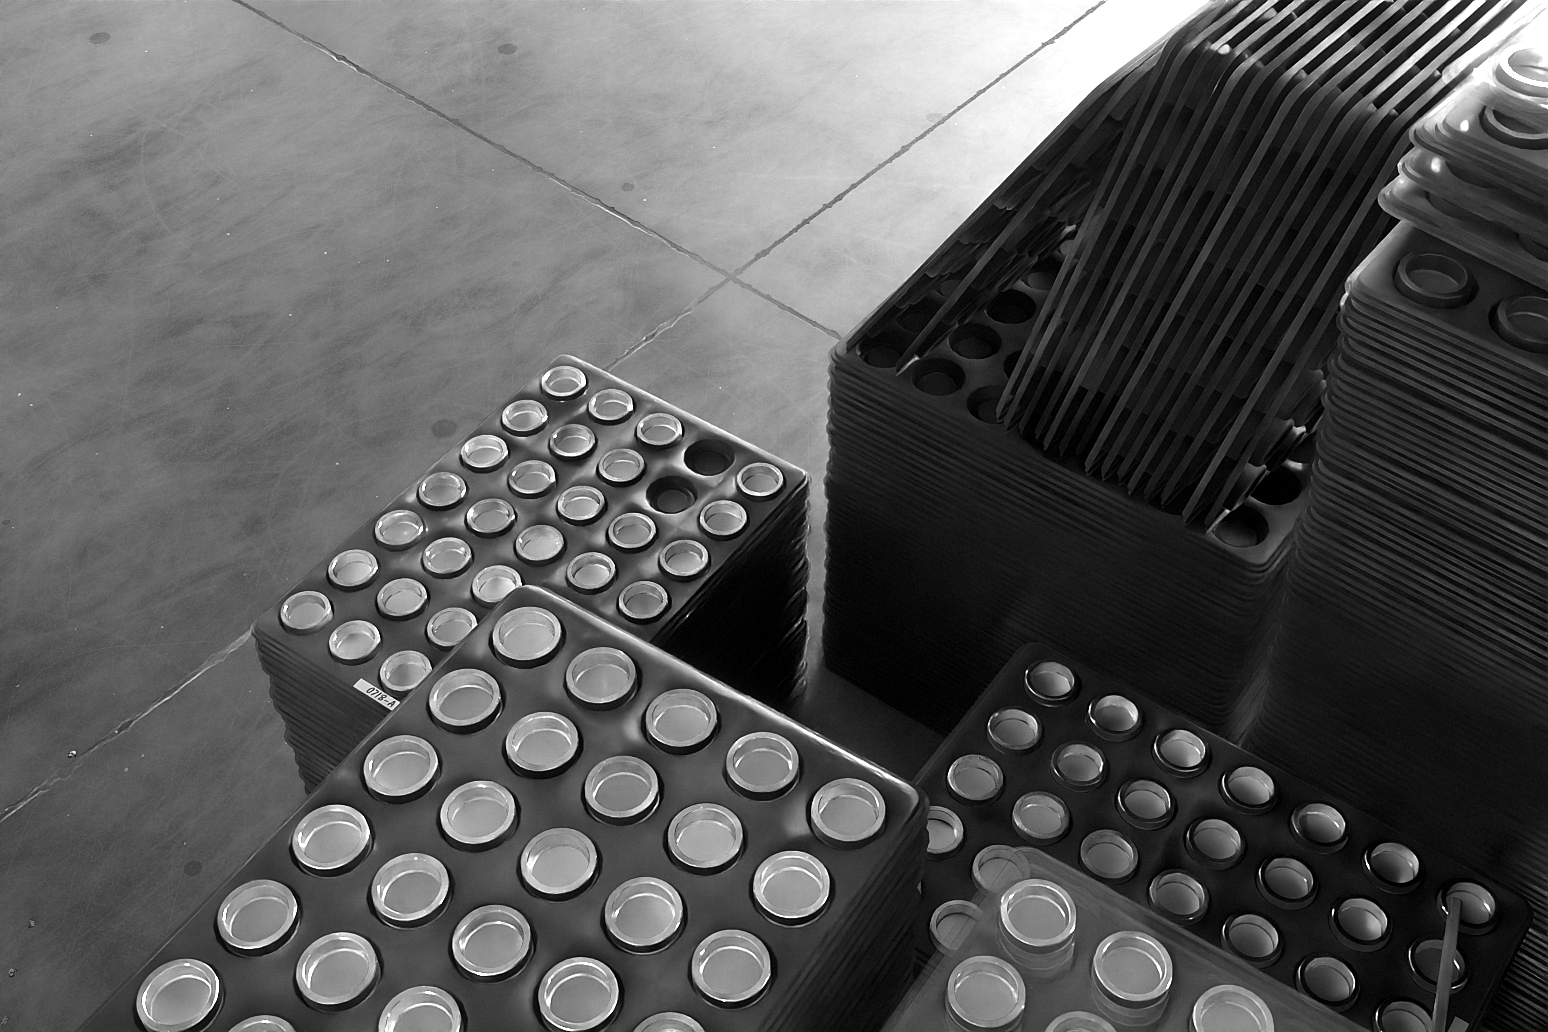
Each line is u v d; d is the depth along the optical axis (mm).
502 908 918
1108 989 904
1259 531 1374
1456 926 1212
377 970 900
